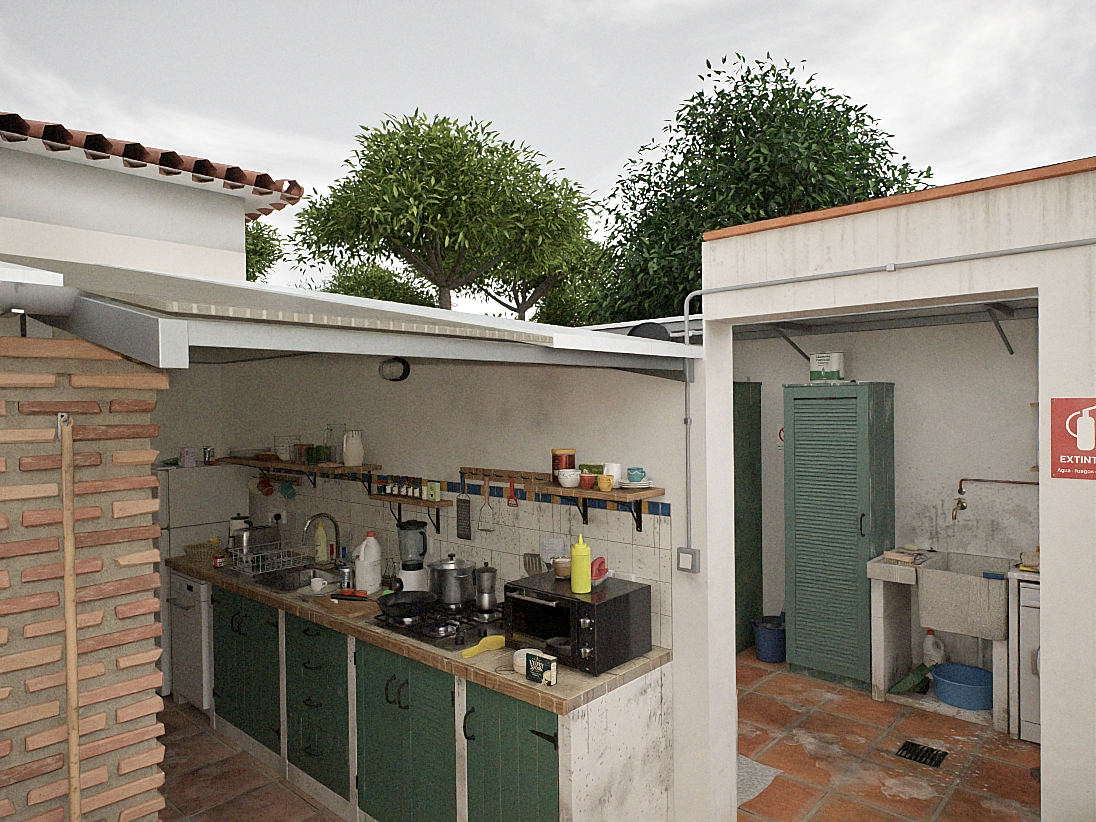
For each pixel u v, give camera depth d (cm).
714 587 260.9
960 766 355.0
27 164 440.9
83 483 178.0
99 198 469.7
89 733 180.5
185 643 423.6
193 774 356.7
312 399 440.4
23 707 170.4
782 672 481.4
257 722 369.6
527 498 316.3
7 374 165.2
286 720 348.7
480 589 308.0
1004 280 194.3
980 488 444.7
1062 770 187.6
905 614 462.9
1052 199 186.8
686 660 263.9
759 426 539.3
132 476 187.8
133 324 132.9
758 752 372.0
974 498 447.0
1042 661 190.1
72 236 458.2
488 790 251.1
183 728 408.3
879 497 455.7
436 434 359.8
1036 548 415.3
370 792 301.9
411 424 373.5
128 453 185.5
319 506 435.2
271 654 357.9
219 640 399.0
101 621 181.4
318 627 326.8
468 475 341.1
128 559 185.5
